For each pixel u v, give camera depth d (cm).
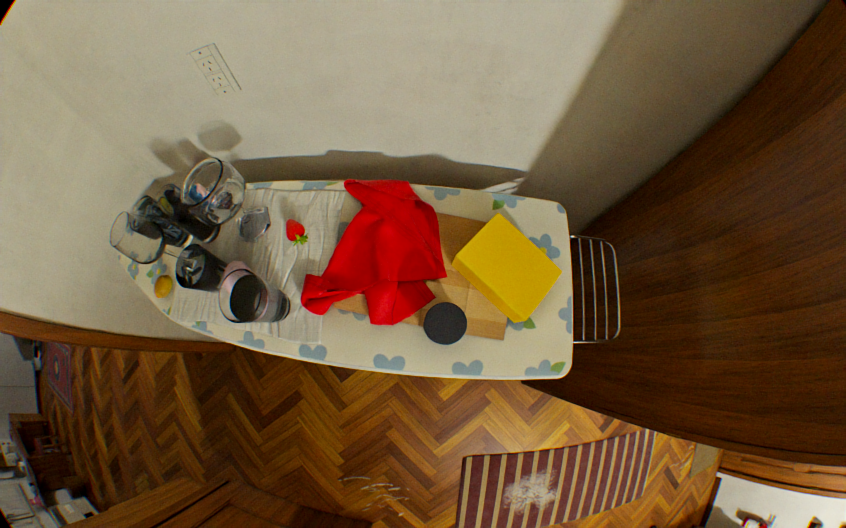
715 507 79.8
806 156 9.9
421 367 43.5
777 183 16.7
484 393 123.3
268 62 32.5
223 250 47.4
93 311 40.7
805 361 10.3
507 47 30.3
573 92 35.8
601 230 71.7
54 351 97.5
